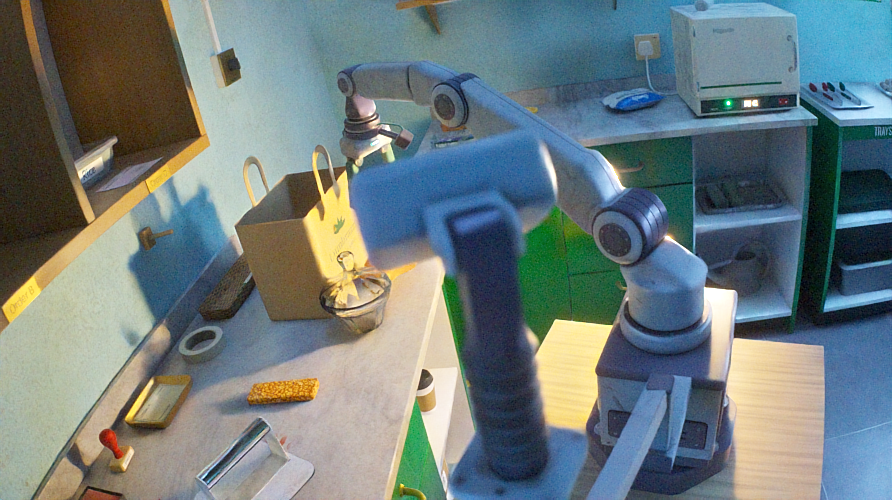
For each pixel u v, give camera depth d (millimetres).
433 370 1548
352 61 2159
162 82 862
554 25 2004
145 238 1101
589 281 1995
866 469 1381
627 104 1862
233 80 1473
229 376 1029
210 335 1148
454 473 304
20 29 517
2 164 608
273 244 1077
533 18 2002
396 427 845
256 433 768
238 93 1554
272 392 944
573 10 1968
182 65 852
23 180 616
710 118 1713
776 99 1638
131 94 877
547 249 1956
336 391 942
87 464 845
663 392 537
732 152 2113
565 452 301
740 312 2044
